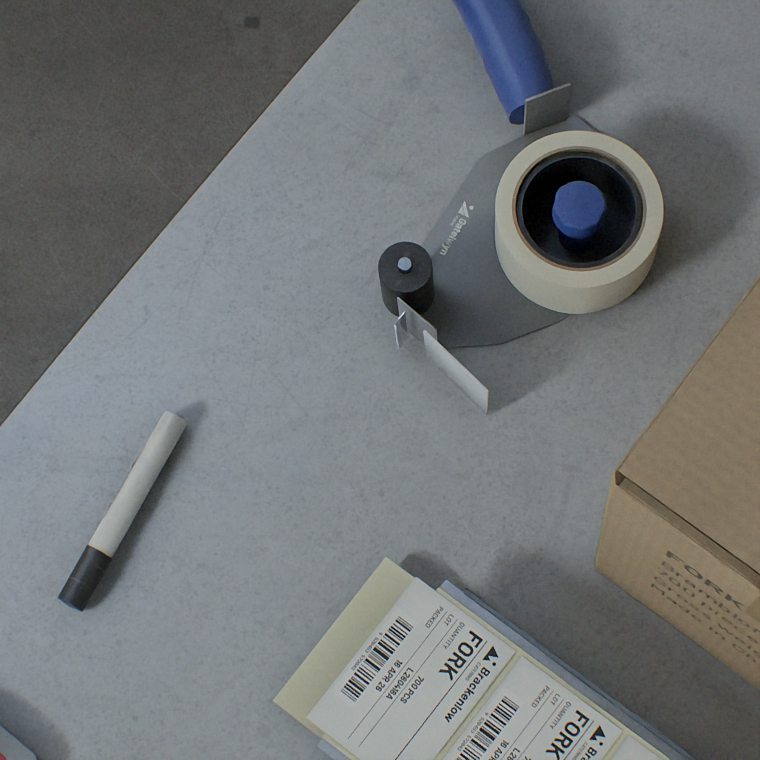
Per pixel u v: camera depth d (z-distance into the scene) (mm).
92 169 1985
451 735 1006
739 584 863
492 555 1083
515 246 1081
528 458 1099
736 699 1052
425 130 1162
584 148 1097
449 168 1154
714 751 1044
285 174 1159
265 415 1115
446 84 1171
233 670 1071
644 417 1103
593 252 1126
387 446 1105
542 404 1108
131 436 1115
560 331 1120
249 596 1084
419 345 1122
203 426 1114
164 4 2038
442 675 1016
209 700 1067
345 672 1019
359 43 1182
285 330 1129
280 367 1123
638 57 1170
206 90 2004
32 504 1106
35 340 1932
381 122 1166
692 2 1180
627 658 1062
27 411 1123
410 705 1012
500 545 1085
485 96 1167
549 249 1128
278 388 1119
